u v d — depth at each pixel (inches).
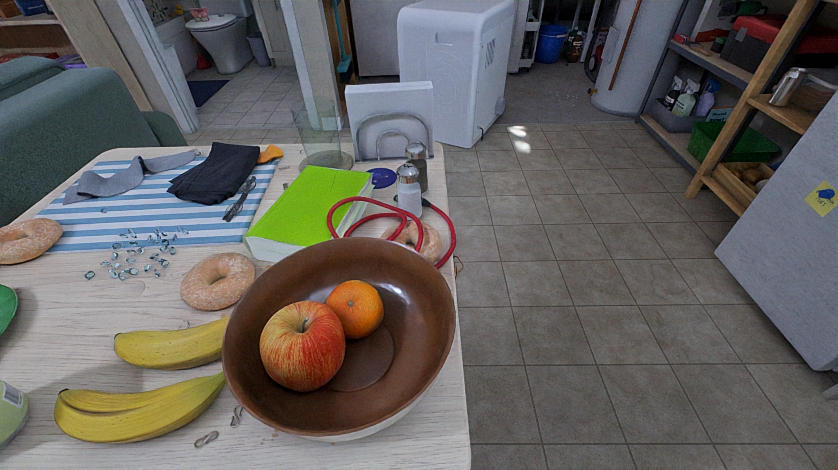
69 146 35.11
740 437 38.29
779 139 68.61
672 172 75.49
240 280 17.03
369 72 120.23
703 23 74.23
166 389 12.85
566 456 37.48
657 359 45.04
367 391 13.42
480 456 37.72
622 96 92.77
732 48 65.73
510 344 47.20
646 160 79.25
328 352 12.17
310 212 19.57
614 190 71.45
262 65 134.84
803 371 43.34
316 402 12.99
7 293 17.35
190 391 12.58
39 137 32.41
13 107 32.19
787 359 44.52
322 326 12.33
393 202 22.66
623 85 91.30
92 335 16.07
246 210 22.39
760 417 39.69
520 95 108.19
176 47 126.43
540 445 38.31
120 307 17.19
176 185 24.18
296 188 21.22
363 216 21.72
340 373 14.11
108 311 17.03
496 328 49.04
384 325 15.64
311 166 22.97
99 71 39.48
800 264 42.81
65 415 12.34
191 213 22.33
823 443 37.63
